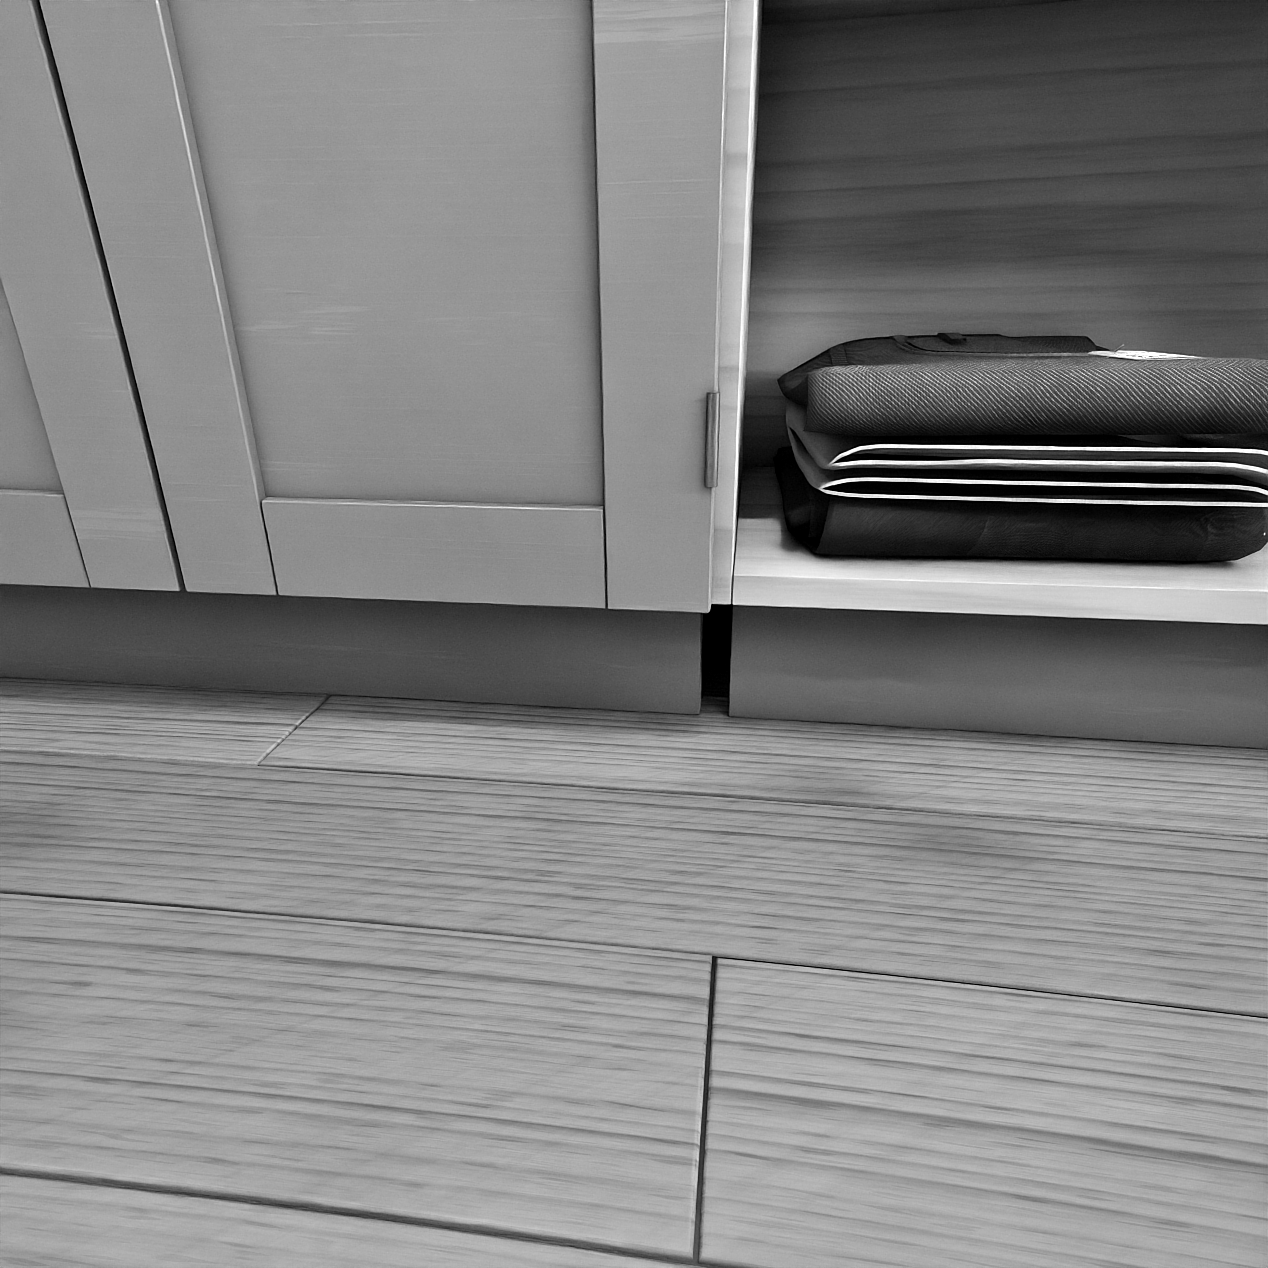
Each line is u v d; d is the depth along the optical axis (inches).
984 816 16.66
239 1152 10.35
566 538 16.80
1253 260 23.83
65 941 13.75
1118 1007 12.26
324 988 12.69
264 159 15.19
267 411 16.98
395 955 13.28
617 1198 9.74
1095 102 22.98
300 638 21.36
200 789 17.85
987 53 22.90
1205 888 14.60
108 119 15.07
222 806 17.24
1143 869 15.06
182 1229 9.56
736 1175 10.00
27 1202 9.91
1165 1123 10.62
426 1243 9.34
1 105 15.26
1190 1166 10.12
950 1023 11.99
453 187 14.90
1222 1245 9.34
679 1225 9.46
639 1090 11.00
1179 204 23.57
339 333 16.17
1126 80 22.71
